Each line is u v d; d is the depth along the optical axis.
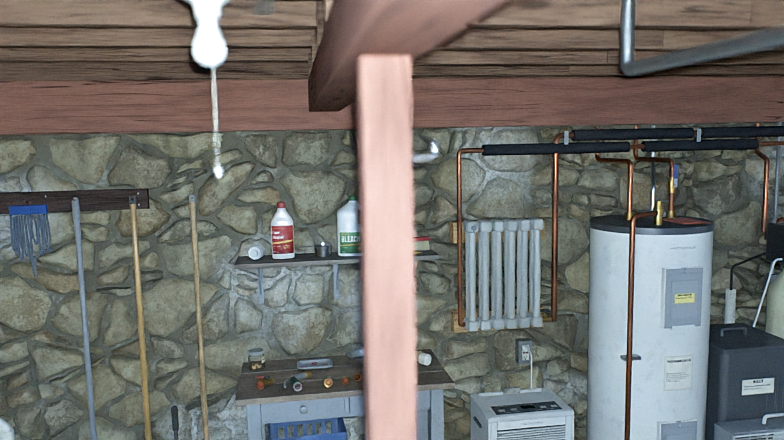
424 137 3.111
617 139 3.075
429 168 3.133
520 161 3.137
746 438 2.744
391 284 1.170
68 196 2.795
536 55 2.513
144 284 2.922
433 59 2.451
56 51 2.610
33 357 2.883
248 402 2.572
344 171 3.023
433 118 3.031
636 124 3.276
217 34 1.176
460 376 3.214
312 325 3.078
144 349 2.868
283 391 2.644
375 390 1.189
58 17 1.860
